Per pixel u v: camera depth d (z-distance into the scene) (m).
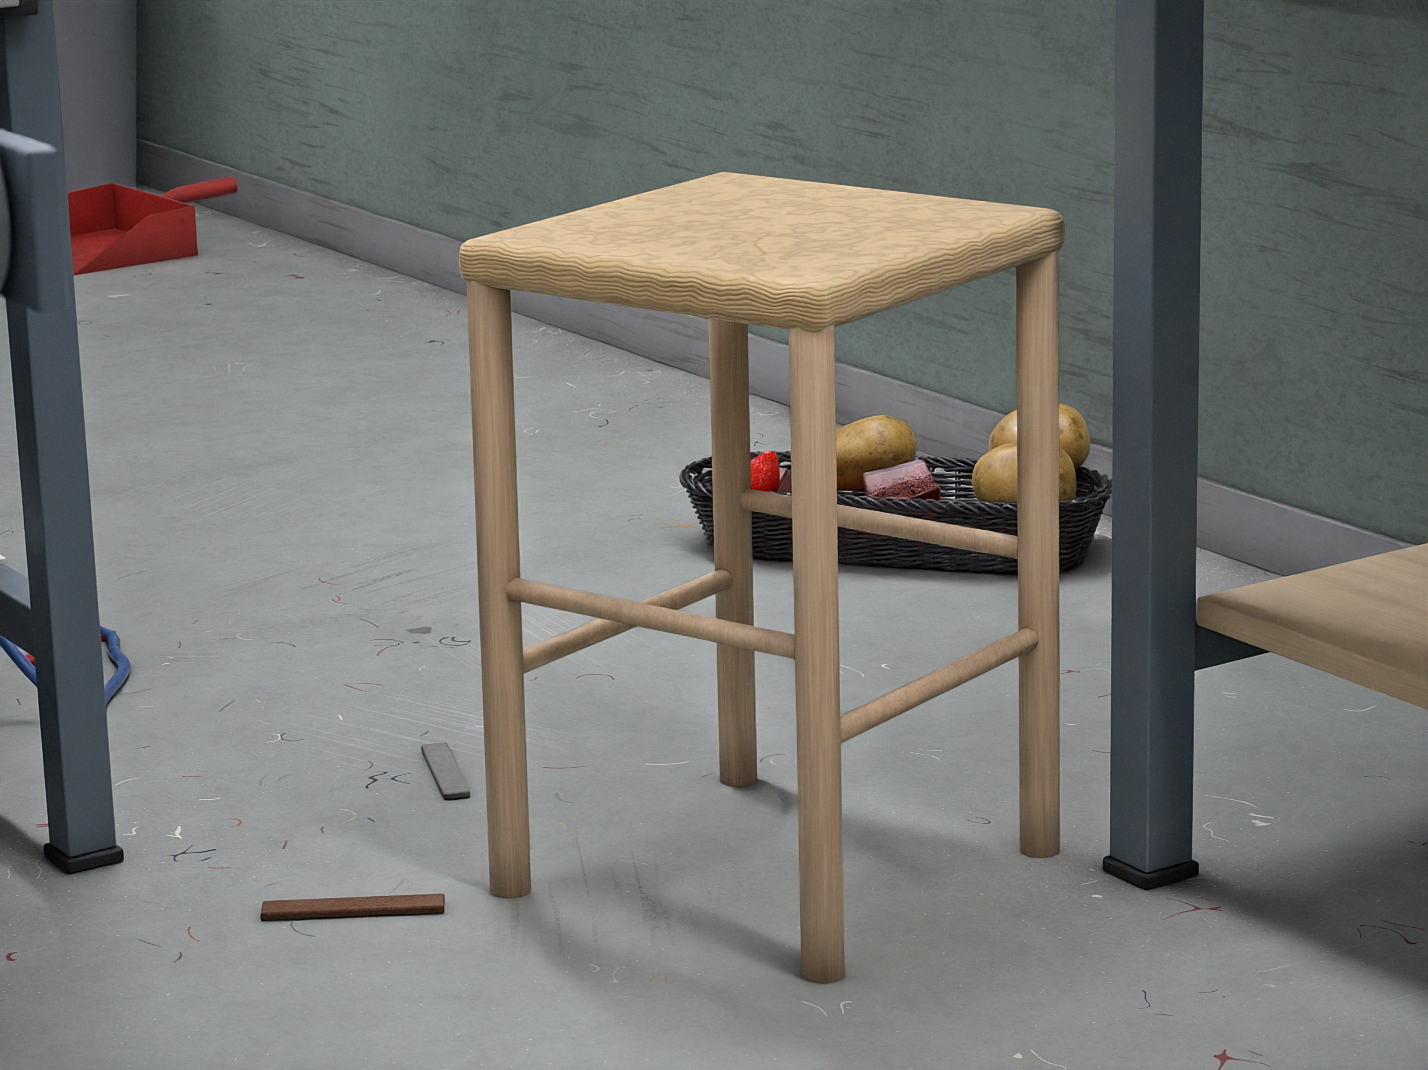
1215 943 2.584
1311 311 3.350
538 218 4.544
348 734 3.066
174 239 4.995
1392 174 3.227
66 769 2.750
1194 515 2.629
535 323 4.560
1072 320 3.657
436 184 4.758
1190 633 2.653
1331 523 3.366
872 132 3.896
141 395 4.245
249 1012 2.508
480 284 2.570
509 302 2.583
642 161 4.308
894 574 3.475
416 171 4.799
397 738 3.053
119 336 4.547
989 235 2.554
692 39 4.168
